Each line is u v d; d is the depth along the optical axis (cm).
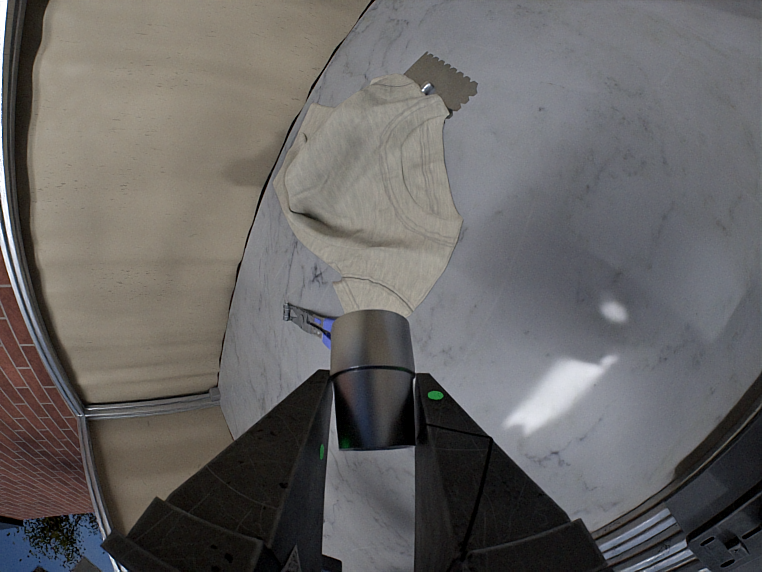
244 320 60.3
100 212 29.8
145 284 46.3
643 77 10.6
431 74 26.1
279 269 47.7
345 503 38.3
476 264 24.4
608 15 10.0
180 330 60.4
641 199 14.0
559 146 18.4
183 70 25.3
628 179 14.6
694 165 9.5
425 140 27.2
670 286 12.7
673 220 12.1
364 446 7.3
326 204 33.5
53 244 22.9
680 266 11.9
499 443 22.4
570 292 18.9
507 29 18.9
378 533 33.3
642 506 10.4
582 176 17.4
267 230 51.4
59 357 32.2
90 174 24.2
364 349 8.9
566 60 15.7
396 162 29.4
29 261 18.2
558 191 19.0
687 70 6.5
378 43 31.7
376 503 33.3
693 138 8.8
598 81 14.2
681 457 9.3
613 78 13.0
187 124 33.5
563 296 19.3
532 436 20.3
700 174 9.2
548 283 20.1
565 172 18.4
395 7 29.1
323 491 7.6
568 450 17.8
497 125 22.0
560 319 19.4
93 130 19.7
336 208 34.4
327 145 27.3
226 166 44.7
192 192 43.6
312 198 32.6
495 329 23.3
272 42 31.5
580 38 13.7
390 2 29.7
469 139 24.1
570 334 18.8
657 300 13.6
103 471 35.9
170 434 65.5
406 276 29.3
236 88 34.2
